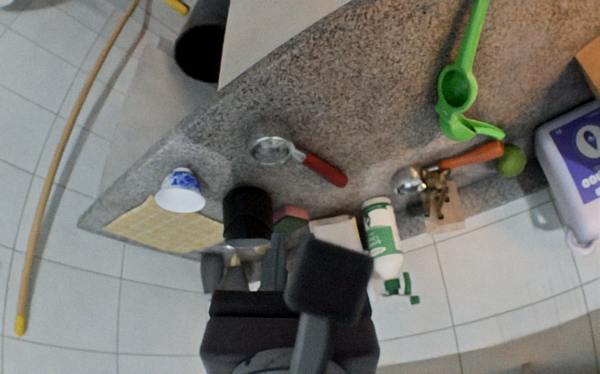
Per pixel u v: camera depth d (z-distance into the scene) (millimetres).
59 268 578
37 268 529
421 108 418
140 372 645
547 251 525
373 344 141
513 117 448
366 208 657
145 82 987
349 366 138
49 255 566
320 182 577
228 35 499
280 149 445
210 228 707
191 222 667
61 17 738
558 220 529
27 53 616
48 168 627
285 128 413
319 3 365
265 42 406
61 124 688
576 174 398
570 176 405
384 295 598
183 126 413
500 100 409
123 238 728
